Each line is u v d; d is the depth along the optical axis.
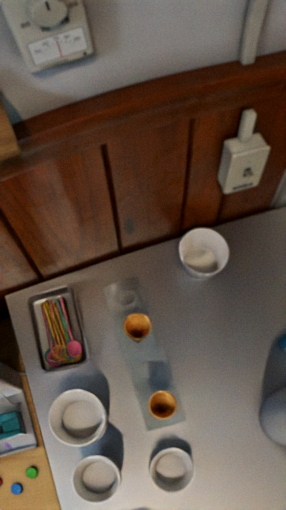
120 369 0.892
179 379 0.852
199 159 0.632
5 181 0.606
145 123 0.523
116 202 0.724
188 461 0.792
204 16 0.368
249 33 0.379
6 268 0.880
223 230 0.857
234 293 0.836
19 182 0.615
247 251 0.836
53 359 0.919
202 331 0.849
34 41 0.366
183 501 0.819
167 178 0.674
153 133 0.553
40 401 0.936
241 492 0.785
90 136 0.537
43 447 1.022
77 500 0.884
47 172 0.604
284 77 0.430
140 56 0.431
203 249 0.863
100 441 0.886
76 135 0.527
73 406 0.851
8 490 1.034
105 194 0.692
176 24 0.381
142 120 0.518
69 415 0.851
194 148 0.601
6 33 0.377
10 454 1.044
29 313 0.933
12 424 0.988
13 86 0.458
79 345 0.896
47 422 0.925
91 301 0.930
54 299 0.953
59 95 0.485
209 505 0.801
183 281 0.873
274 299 0.808
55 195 0.667
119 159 0.604
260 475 0.777
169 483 0.828
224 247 0.801
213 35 0.397
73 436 0.843
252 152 0.556
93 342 0.917
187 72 0.457
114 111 0.486
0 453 1.040
